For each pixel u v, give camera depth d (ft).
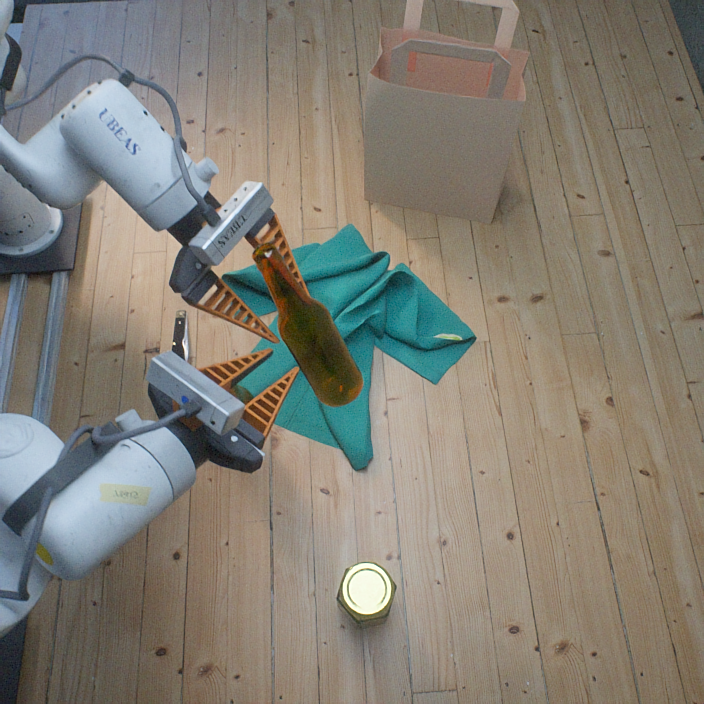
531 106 4.499
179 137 2.277
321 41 4.762
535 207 4.151
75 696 3.028
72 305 3.872
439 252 4.015
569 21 4.838
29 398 3.632
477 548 3.293
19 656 3.018
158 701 3.018
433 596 3.201
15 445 1.940
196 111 4.491
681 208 4.144
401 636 3.127
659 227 4.085
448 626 3.145
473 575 3.240
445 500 3.393
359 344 3.692
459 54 3.102
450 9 4.895
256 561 3.271
